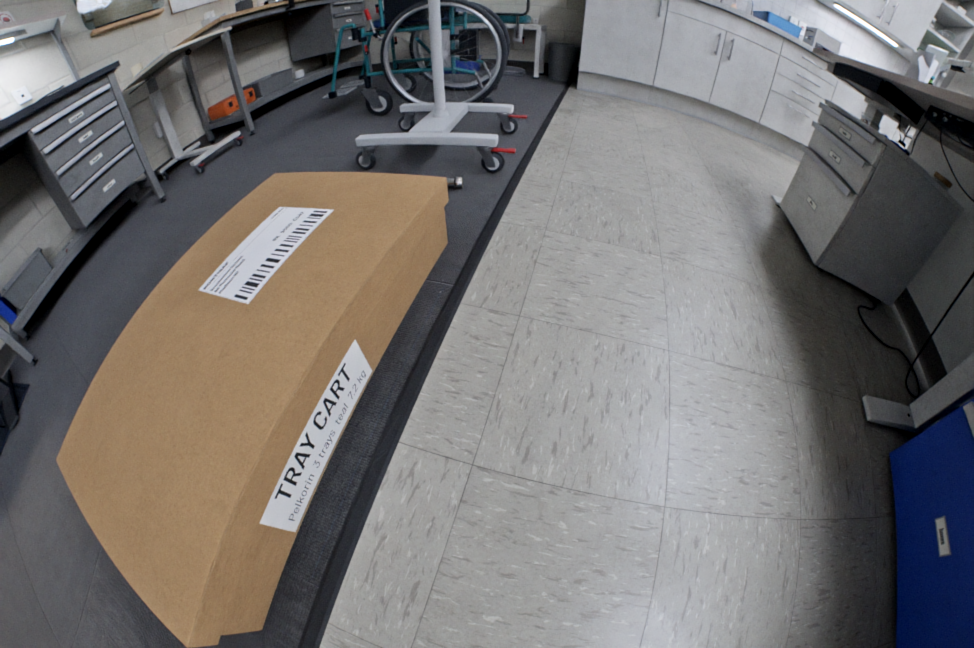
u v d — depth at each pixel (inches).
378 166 42.29
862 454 17.45
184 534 9.59
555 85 76.17
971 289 12.96
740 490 17.51
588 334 24.95
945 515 7.15
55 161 16.93
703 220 35.71
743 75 52.34
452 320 25.62
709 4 40.80
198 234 35.16
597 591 14.78
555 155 44.22
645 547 16.06
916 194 15.48
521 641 13.27
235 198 40.28
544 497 18.07
